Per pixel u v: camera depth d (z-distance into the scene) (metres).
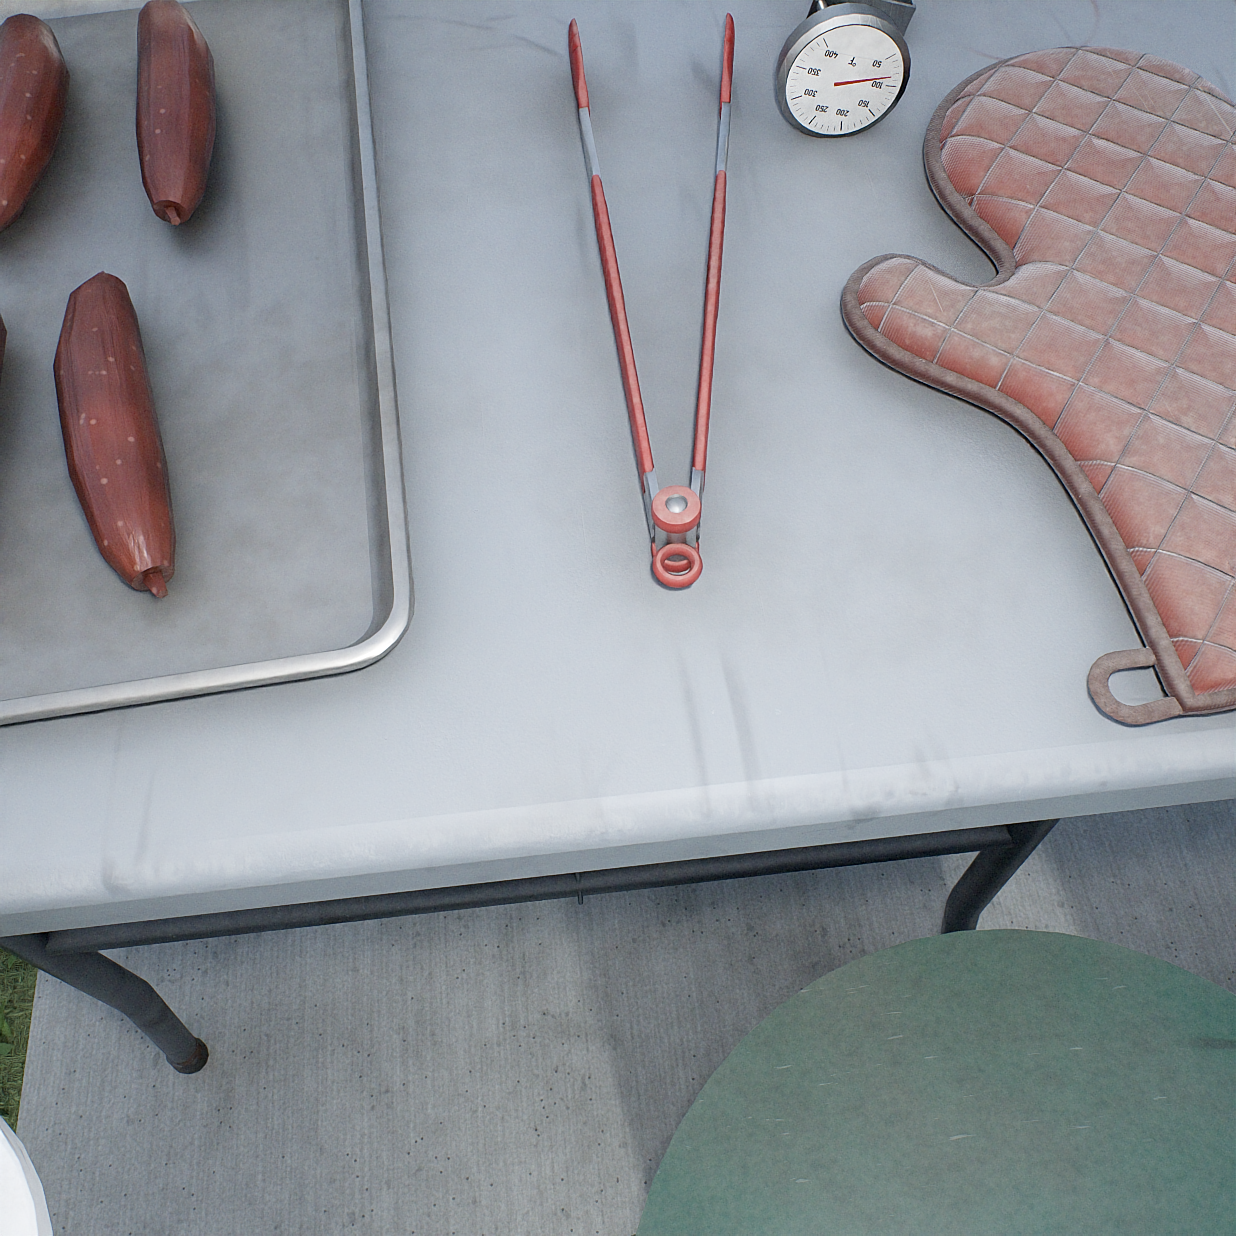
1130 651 0.363
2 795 0.366
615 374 0.442
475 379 0.442
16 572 0.404
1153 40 0.528
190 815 0.361
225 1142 1.002
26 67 0.489
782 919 1.082
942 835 0.714
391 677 0.382
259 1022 1.049
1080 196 0.442
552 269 0.469
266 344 0.452
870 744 0.366
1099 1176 0.550
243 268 0.472
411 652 0.386
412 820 0.358
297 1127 1.006
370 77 0.530
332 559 0.403
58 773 0.369
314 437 0.429
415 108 0.519
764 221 0.479
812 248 0.471
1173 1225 0.539
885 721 0.370
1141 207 0.439
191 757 0.370
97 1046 1.043
